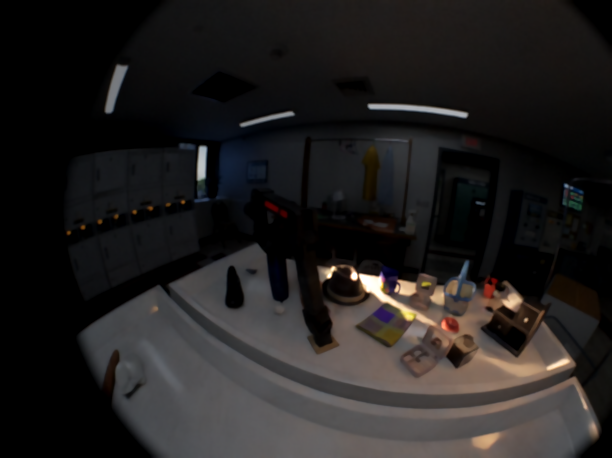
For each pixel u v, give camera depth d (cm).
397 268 203.8
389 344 57.1
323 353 52.3
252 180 342.1
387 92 164.4
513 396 28.1
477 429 21.7
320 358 50.0
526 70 62.8
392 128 258.4
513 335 53.7
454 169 479.1
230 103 161.8
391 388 34.9
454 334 63.3
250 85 131.1
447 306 77.9
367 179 216.2
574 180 58.8
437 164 254.1
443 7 41.3
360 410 28.5
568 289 94.3
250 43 68.4
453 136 238.4
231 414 22.1
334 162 292.9
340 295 82.2
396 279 89.6
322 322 53.3
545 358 37.4
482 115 166.4
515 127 161.9
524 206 194.0
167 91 75.2
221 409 22.0
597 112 41.9
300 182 316.0
